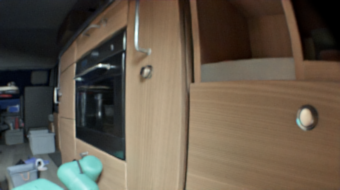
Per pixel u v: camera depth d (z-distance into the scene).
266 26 0.430
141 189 0.473
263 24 0.437
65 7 1.736
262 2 0.350
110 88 0.964
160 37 0.375
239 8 0.420
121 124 0.526
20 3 1.338
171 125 0.373
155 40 0.389
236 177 0.262
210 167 0.302
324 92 0.146
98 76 0.636
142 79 0.436
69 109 0.977
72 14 1.860
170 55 0.358
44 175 1.200
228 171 0.274
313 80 0.167
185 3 0.334
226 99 0.270
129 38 0.469
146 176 0.452
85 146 0.791
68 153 1.071
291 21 0.172
